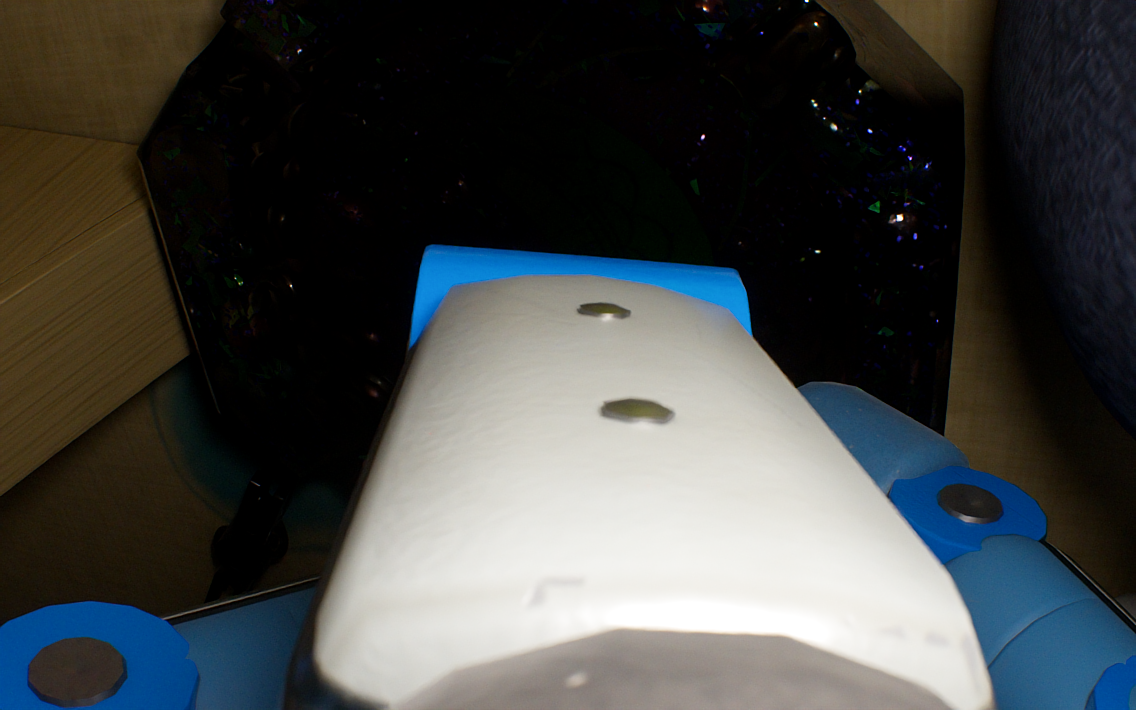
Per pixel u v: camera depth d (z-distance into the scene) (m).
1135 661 0.088
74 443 0.266
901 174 0.142
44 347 0.180
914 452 0.116
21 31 0.201
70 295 0.181
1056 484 0.197
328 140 0.182
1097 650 0.090
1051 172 0.097
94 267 0.184
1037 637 0.094
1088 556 0.204
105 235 0.184
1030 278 0.176
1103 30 0.087
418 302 0.061
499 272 0.063
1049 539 0.204
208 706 0.078
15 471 0.182
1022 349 0.184
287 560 0.268
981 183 0.169
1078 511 0.199
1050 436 0.192
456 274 0.063
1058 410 0.188
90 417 0.195
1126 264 0.088
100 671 0.077
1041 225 0.101
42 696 0.074
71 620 0.082
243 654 0.082
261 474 0.238
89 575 0.298
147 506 0.272
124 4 0.192
